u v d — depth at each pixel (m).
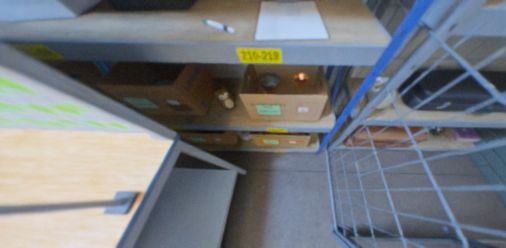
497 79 0.637
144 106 0.640
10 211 0.179
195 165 1.101
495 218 0.921
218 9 0.398
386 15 0.558
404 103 0.716
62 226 0.284
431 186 1.025
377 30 0.334
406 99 0.697
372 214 0.929
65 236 0.275
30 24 0.342
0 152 0.369
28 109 0.293
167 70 0.728
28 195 0.314
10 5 0.324
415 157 1.145
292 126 0.685
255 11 0.392
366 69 0.803
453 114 0.679
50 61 0.722
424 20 0.333
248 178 1.050
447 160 1.133
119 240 0.274
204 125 0.686
